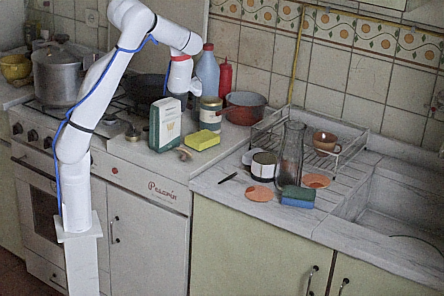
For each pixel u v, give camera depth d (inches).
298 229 62.79
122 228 80.48
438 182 73.11
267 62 85.57
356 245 59.92
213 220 70.86
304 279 66.08
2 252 108.58
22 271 104.21
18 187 92.24
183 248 74.81
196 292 77.40
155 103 71.76
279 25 82.30
